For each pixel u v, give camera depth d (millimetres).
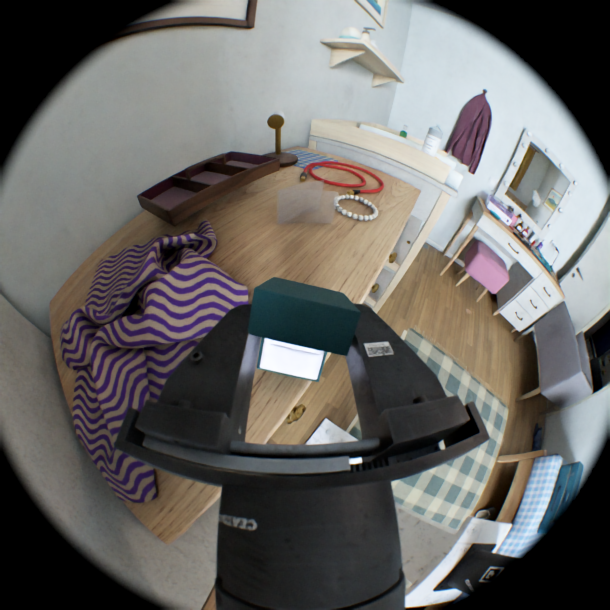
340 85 507
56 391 137
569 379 398
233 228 287
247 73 259
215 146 384
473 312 1358
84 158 133
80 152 117
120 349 155
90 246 250
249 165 338
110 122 129
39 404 78
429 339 1186
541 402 854
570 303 686
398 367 80
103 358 133
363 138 513
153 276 166
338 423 893
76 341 124
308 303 94
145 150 243
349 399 963
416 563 76
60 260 189
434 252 1721
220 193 257
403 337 1180
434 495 627
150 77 114
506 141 579
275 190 364
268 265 250
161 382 159
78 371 138
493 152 744
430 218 588
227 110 323
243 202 332
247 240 273
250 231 285
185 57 121
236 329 100
